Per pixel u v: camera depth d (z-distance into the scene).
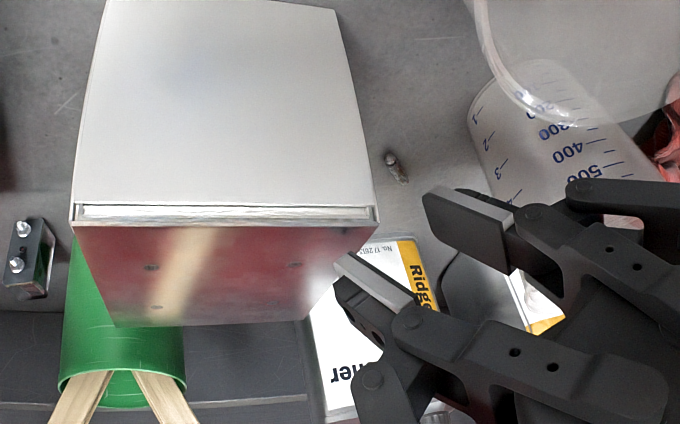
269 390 0.384
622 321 0.098
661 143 0.308
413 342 0.115
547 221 0.132
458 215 0.157
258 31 0.176
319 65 0.177
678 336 0.088
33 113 0.206
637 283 0.098
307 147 0.157
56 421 0.218
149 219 0.129
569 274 0.121
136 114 0.142
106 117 0.138
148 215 0.130
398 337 0.118
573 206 0.137
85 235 0.126
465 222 0.156
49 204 0.258
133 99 0.144
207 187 0.140
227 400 0.366
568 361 0.090
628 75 0.275
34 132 0.215
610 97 0.289
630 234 0.141
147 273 0.157
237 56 0.166
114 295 0.170
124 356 0.228
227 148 0.147
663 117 0.318
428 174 0.315
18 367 0.315
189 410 0.251
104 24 0.155
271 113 0.159
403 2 0.207
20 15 0.166
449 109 0.270
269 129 0.156
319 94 0.170
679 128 0.293
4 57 0.178
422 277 0.345
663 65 0.272
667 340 0.089
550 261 0.140
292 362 0.407
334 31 0.190
